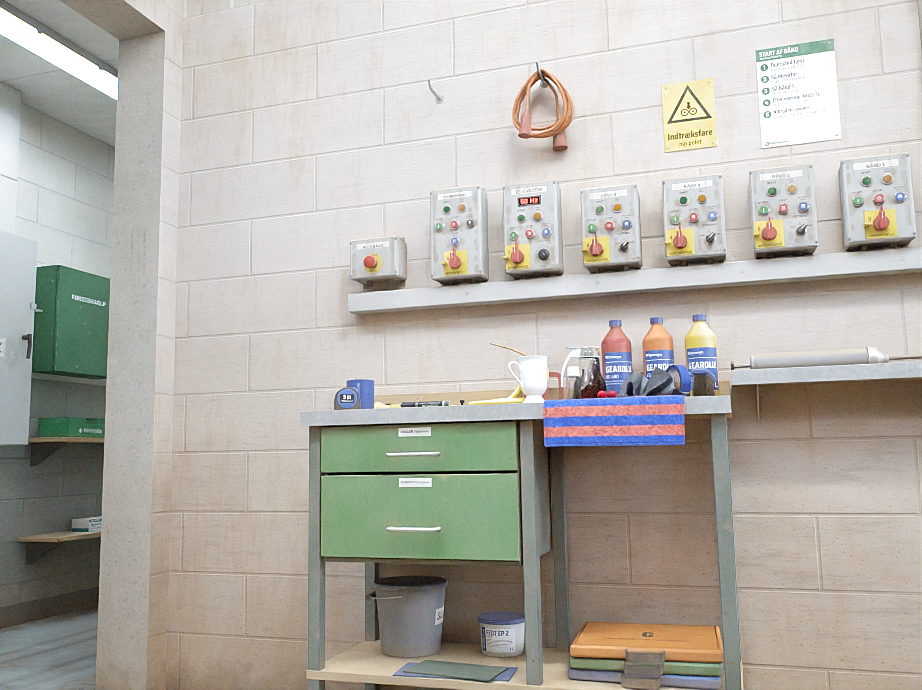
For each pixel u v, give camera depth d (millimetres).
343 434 2236
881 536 2192
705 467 2347
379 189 2767
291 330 2808
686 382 2164
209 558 2803
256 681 2698
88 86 4099
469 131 2691
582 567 2420
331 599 2650
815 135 2357
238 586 2758
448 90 2731
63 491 4381
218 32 3045
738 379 2194
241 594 2751
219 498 2818
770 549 2271
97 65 3804
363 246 2660
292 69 2927
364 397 2401
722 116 2446
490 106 2678
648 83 2526
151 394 2832
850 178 2233
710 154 2444
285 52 2945
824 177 2339
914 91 2293
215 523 2812
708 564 2315
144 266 2903
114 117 4473
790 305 2328
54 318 4203
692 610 2314
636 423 1973
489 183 2648
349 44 2867
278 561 2723
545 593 2444
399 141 2765
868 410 2236
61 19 3476
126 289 2915
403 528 2110
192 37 3079
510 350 2563
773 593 2256
